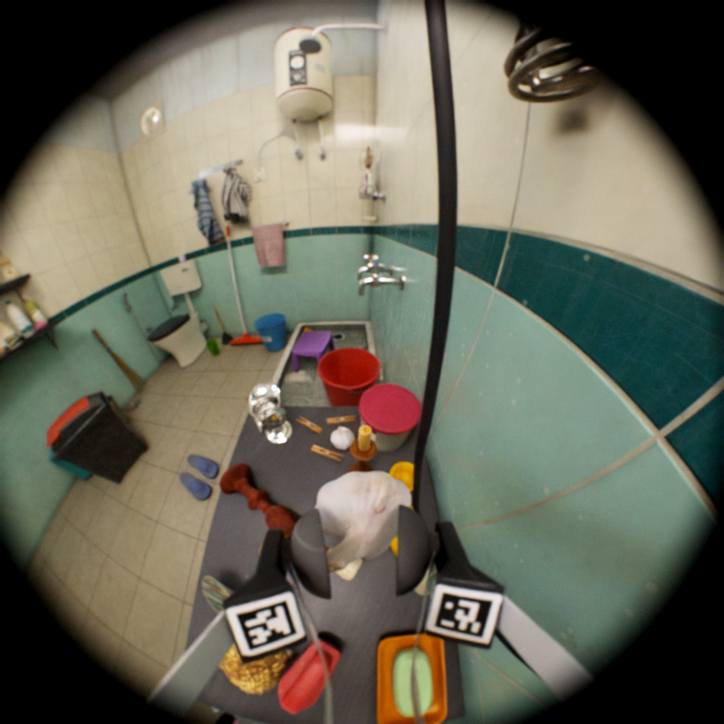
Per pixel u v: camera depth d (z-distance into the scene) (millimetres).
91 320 729
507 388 170
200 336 1616
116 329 973
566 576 54
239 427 1038
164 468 765
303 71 320
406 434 370
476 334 227
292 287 1574
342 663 106
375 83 490
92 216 501
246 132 676
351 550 63
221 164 806
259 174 910
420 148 271
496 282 175
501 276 164
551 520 88
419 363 465
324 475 368
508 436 163
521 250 128
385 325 952
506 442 165
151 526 513
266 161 858
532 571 83
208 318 1714
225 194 882
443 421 328
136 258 1036
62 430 337
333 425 464
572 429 90
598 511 54
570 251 79
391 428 345
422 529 57
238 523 275
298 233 1268
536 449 123
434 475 346
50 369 437
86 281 626
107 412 572
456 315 276
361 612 173
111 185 528
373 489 90
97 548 309
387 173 616
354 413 491
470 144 136
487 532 161
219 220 1108
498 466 171
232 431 1013
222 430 1012
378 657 107
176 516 591
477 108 93
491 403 197
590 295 72
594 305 71
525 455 135
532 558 90
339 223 1231
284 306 1693
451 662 92
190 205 966
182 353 1400
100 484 559
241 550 237
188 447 895
